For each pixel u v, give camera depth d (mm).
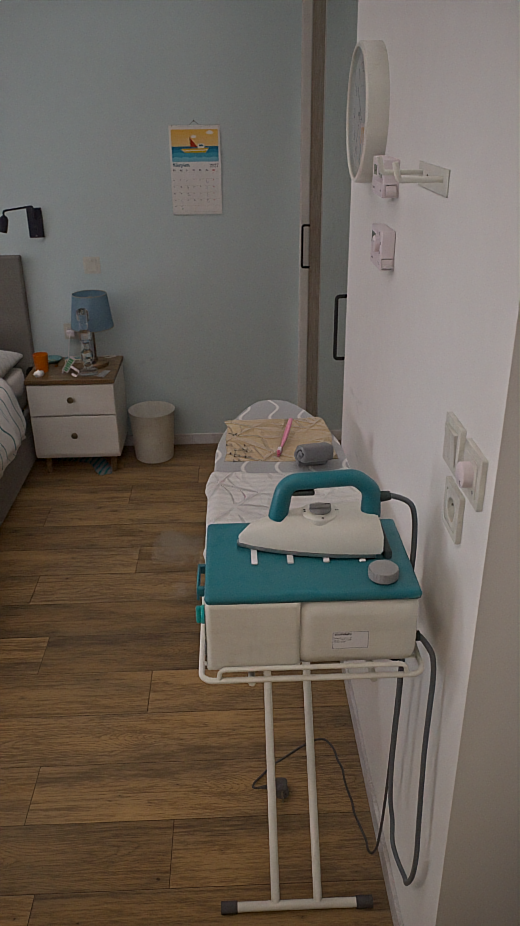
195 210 3739
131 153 3626
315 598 1197
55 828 2023
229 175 3685
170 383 4121
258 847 1965
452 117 1185
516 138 925
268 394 4170
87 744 2286
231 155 3647
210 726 2346
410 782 1609
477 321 1091
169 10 3383
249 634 1222
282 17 3412
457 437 1173
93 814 2061
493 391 1031
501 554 1084
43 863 1931
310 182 3635
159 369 4086
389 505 1752
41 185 3671
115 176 3667
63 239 3781
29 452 3848
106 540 3343
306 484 1261
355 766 2199
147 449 4000
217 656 1238
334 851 1952
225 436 2102
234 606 1199
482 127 1047
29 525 3468
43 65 3455
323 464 1935
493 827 1323
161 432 3967
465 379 1154
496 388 1019
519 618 1133
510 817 1314
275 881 1814
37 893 1858
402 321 1569
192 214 3755
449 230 1217
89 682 2529
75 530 3423
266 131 3608
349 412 2320
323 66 3043
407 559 1283
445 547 1290
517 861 1362
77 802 2097
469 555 1158
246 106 3559
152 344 4026
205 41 3440
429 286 1348
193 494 3722
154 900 1838
